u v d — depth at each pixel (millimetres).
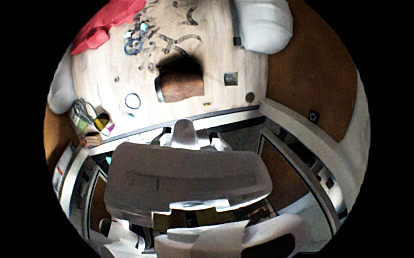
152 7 144
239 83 496
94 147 439
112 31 138
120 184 62
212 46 358
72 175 169
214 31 311
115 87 324
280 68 392
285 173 566
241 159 128
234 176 108
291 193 496
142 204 59
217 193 77
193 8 209
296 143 2412
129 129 465
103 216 316
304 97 322
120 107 386
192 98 482
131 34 208
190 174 96
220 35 328
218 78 457
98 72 234
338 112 149
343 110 117
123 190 60
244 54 405
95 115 337
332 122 192
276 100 512
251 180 109
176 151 111
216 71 434
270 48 328
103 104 335
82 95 232
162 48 309
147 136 565
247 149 1876
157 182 81
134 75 335
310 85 264
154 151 102
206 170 104
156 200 66
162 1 133
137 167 82
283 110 462
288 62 325
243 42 364
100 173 538
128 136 502
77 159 266
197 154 116
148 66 336
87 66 168
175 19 234
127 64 292
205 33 312
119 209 52
